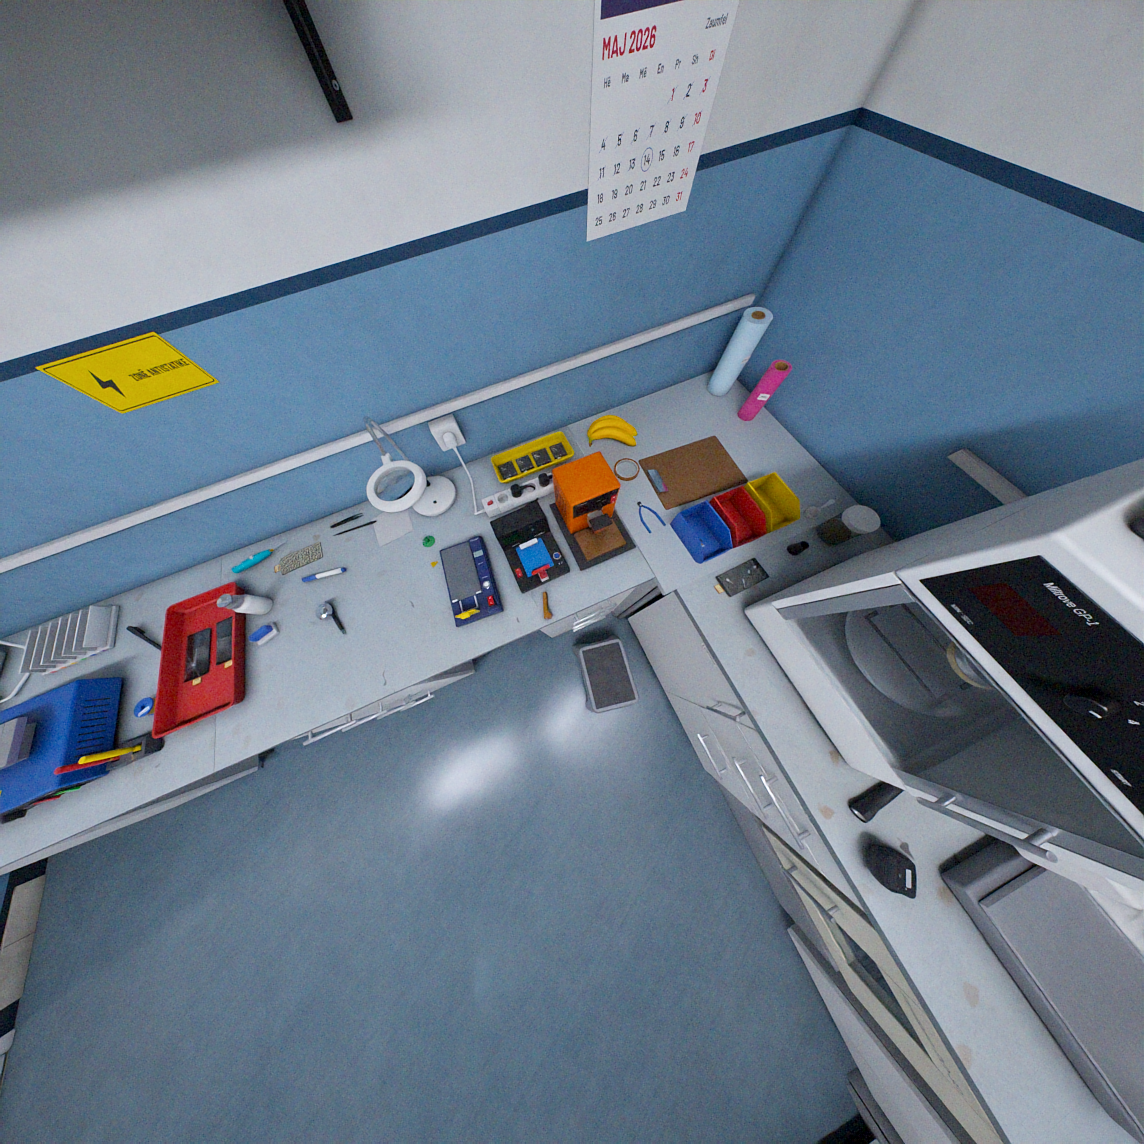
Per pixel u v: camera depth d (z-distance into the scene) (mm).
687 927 1170
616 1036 1077
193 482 680
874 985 736
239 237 411
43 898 1333
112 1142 1059
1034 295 477
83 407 498
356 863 1310
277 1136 1041
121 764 680
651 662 1436
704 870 1229
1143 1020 438
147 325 447
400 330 582
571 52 388
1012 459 561
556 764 1401
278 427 649
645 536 841
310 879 1299
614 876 1240
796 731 645
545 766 1401
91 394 487
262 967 1204
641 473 922
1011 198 464
